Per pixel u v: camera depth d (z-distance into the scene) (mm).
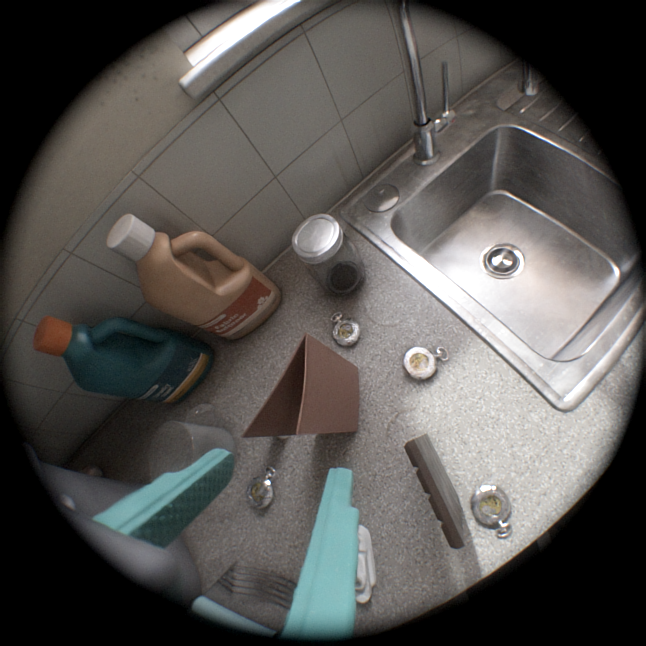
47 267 363
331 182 546
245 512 432
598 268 492
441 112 477
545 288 525
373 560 341
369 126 501
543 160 487
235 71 337
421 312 438
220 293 439
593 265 498
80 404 563
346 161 530
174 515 91
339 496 103
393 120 519
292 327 521
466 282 593
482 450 343
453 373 390
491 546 297
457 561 306
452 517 200
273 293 524
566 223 537
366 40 383
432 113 555
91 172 324
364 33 373
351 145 511
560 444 308
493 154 552
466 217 644
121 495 414
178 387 520
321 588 58
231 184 441
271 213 520
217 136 379
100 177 334
